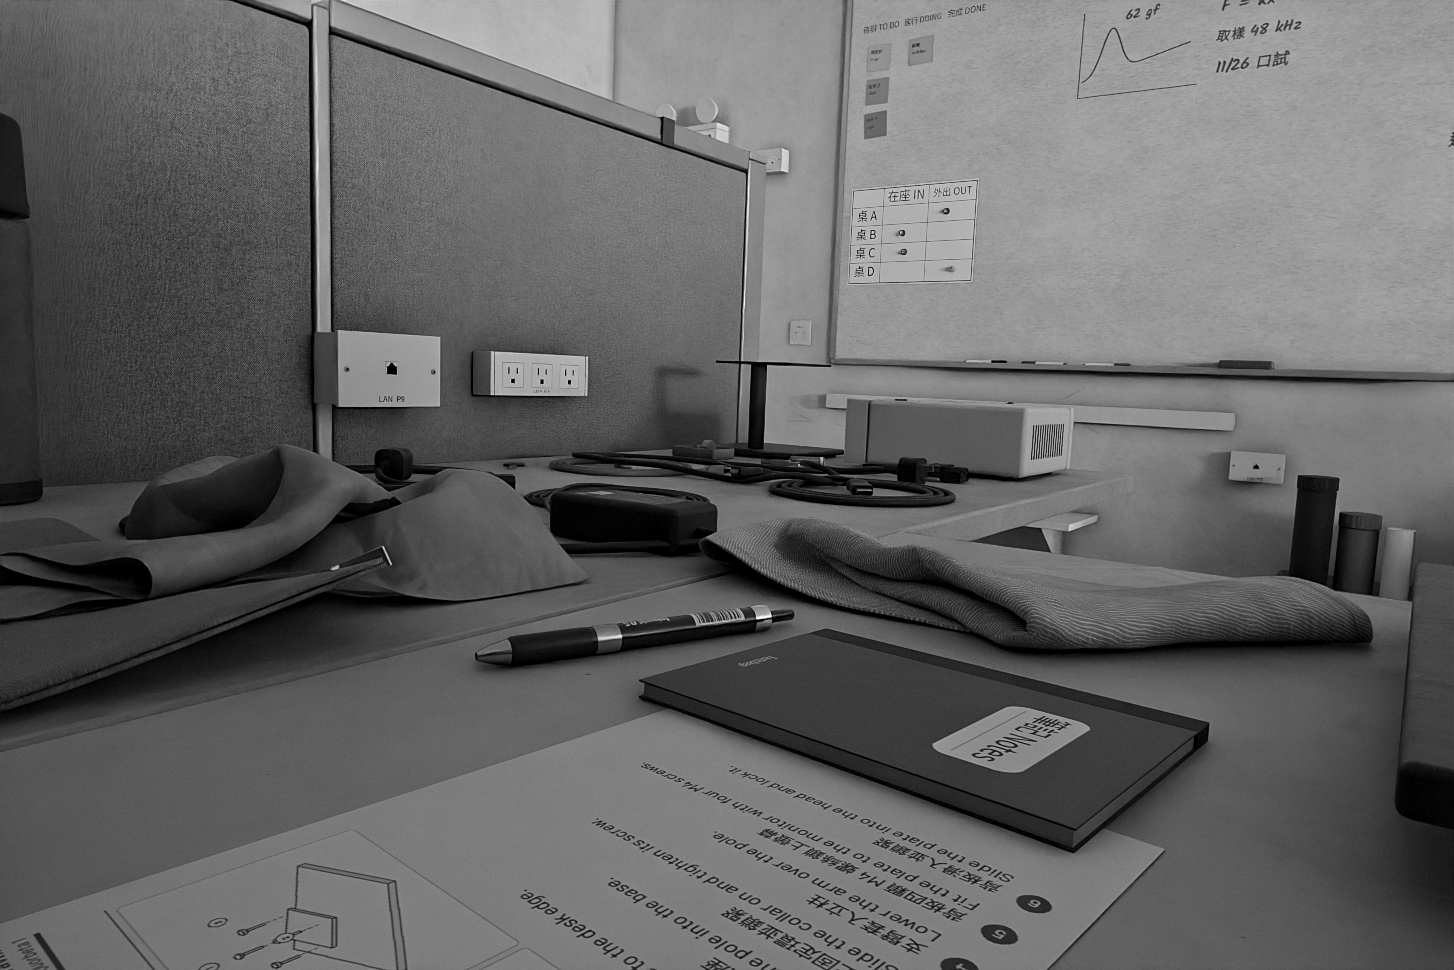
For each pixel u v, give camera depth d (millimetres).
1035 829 235
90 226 800
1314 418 2412
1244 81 2439
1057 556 630
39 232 771
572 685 335
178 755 264
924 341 2986
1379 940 196
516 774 259
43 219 773
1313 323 2389
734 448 1319
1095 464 2727
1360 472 2364
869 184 3056
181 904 192
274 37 907
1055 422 1177
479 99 1103
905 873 215
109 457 828
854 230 3096
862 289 3096
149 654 311
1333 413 2388
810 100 3171
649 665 362
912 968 180
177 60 841
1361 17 2290
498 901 197
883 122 3013
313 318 969
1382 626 470
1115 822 245
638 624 381
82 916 186
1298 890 215
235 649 361
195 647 362
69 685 293
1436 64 2215
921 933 192
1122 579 553
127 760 259
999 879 214
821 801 250
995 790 246
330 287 976
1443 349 2244
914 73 2944
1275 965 186
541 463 1114
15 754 260
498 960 178
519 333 1184
